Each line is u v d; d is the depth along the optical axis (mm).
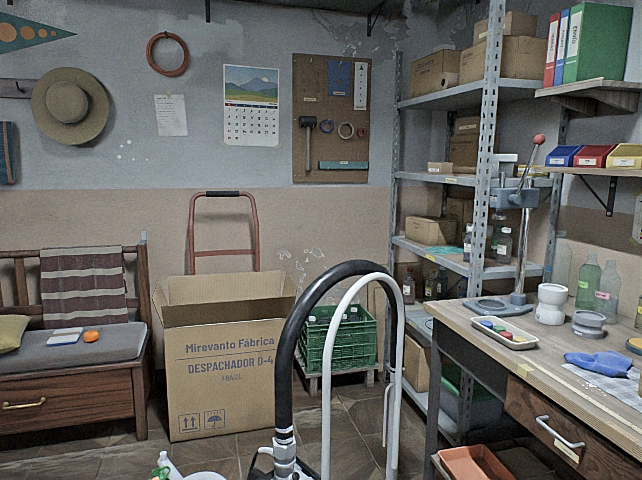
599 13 1344
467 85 1638
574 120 1613
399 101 2266
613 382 1000
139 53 2138
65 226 2194
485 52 1618
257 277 2244
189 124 2259
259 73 2302
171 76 2195
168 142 2249
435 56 1973
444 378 2000
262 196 2430
